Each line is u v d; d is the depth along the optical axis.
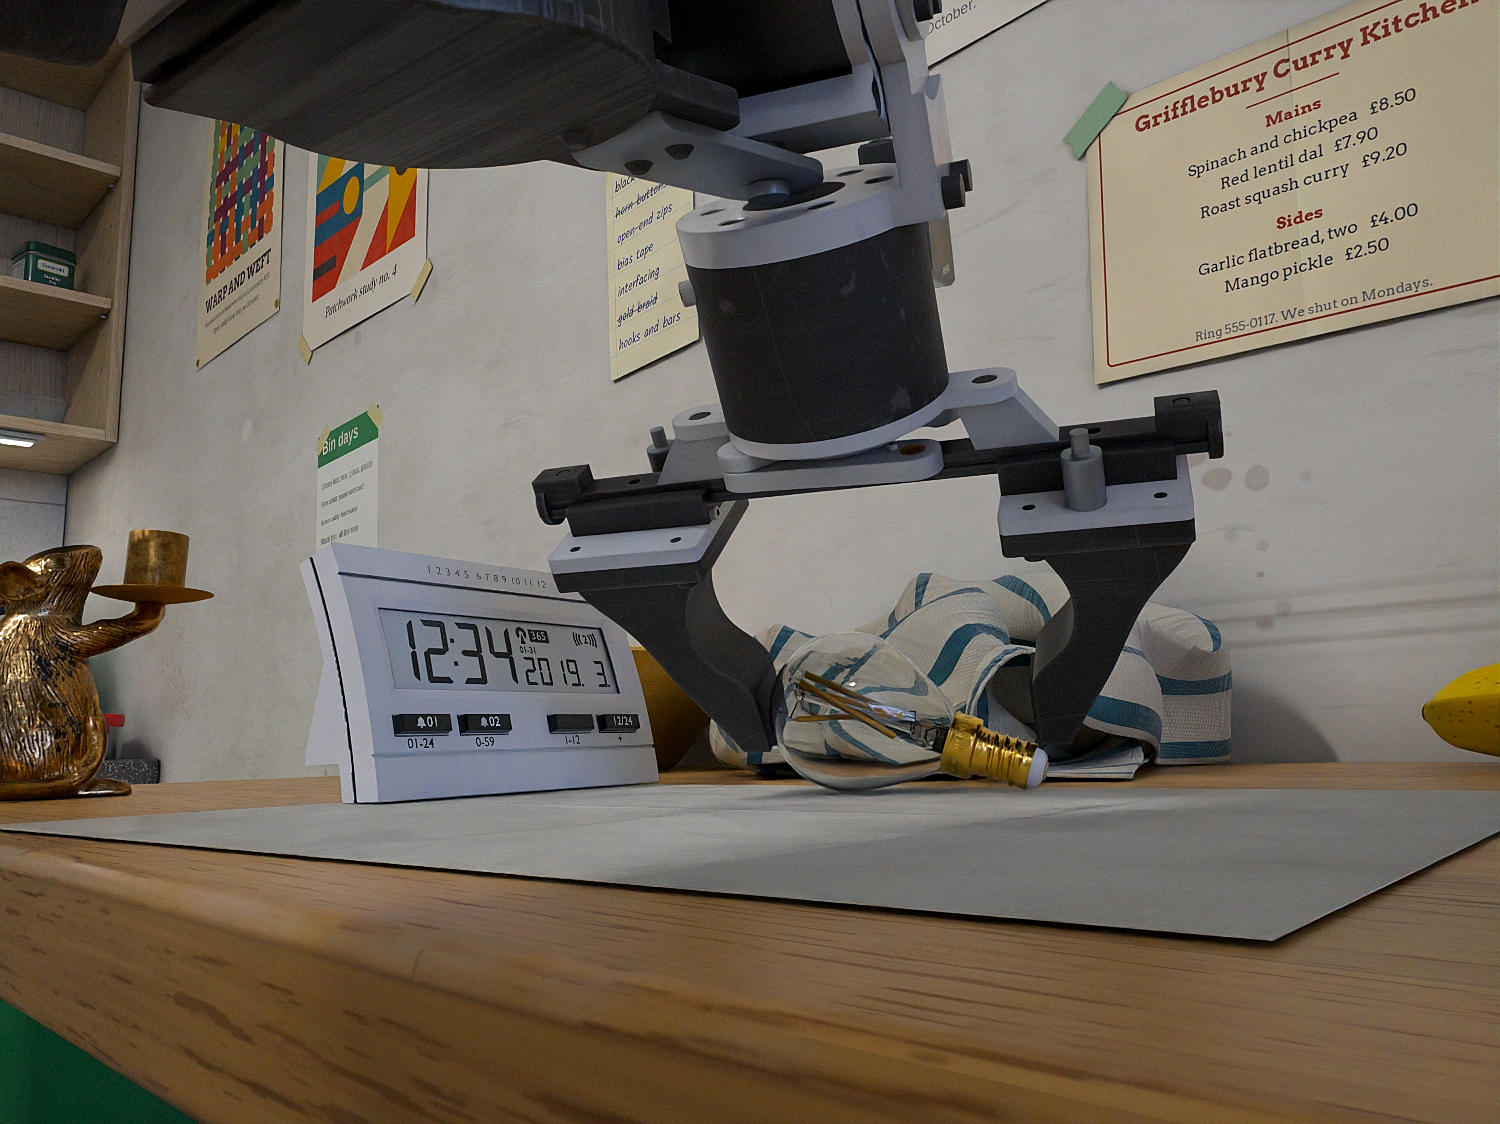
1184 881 0.120
